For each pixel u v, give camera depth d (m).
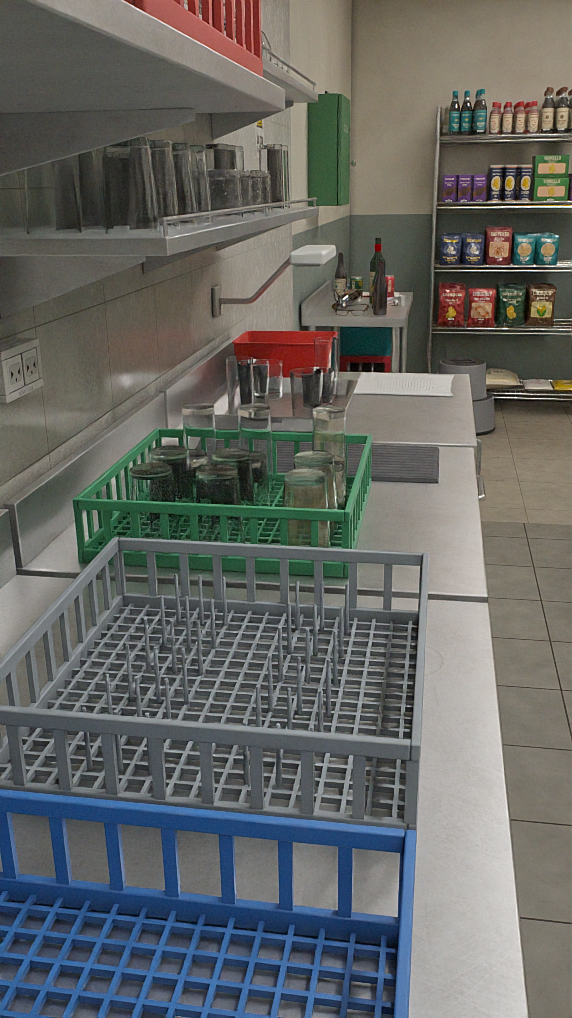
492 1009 0.602
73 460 1.470
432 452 1.805
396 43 5.436
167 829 0.650
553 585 3.294
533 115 5.068
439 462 1.770
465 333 5.951
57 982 0.627
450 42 5.387
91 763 0.838
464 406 2.205
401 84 5.508
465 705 0.951
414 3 5.348
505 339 5.922
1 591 1.233
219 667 1.032
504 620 3.037
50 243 1.145
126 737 0.888
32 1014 0.592
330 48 4.543
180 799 0.778
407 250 5.832
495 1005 0.605
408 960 0.519
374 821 0.749
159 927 0.664
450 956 0.644
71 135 0.975
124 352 1.765
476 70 5.415
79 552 1.315
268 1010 0.604
